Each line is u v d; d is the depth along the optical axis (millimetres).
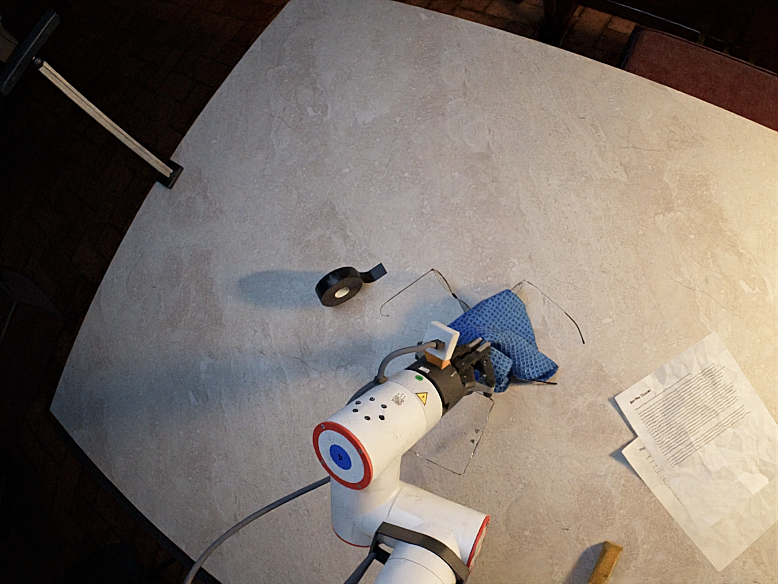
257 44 1082
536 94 1027
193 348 827
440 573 433
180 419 778
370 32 1087
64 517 1277
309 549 718
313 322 856
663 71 1377
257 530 721
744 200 957
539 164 971
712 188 964
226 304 860
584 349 855
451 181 956
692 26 1923
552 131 997
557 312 876
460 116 1006
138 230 906
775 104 1354
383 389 517
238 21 2119
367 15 1107
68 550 1228
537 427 809
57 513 1276
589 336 863
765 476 784
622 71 1053
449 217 931
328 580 702
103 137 1889
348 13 1110
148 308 848
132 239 899
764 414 821
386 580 404
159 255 888
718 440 805
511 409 818
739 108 1345
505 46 1071
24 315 1303
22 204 1756
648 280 899
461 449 793
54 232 1709
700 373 844
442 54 1062
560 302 882
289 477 760
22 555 1164
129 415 770
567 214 938
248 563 698
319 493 754
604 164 975
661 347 859
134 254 887
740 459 794
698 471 787
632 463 788
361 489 468
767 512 763
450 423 807
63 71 2068
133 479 726
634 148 988
